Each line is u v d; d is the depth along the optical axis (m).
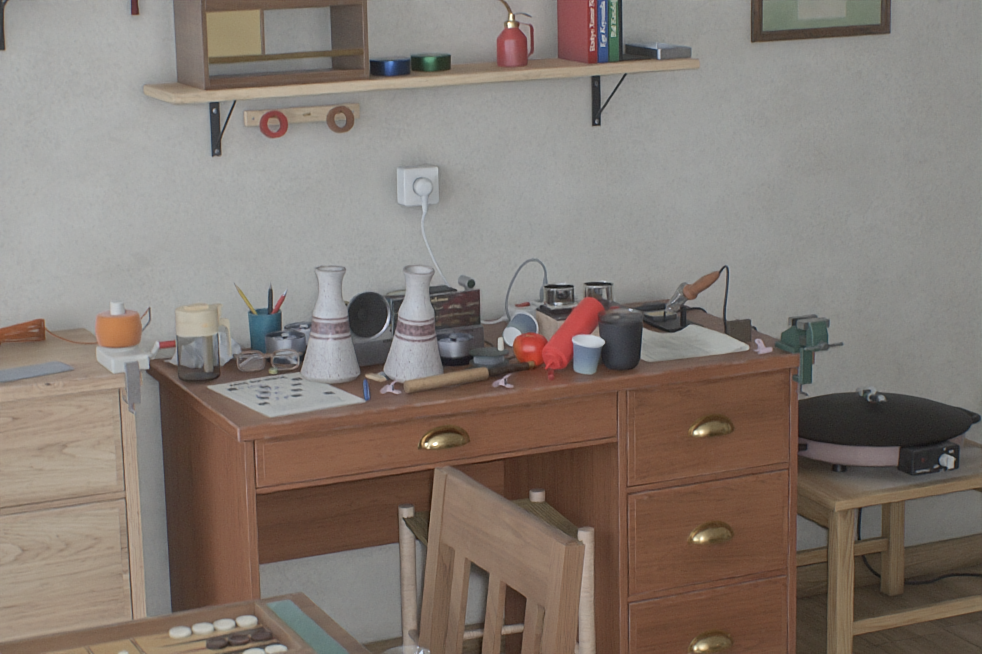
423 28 4.407
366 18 4.148
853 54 4.848
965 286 5.098
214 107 4.250
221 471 3.948
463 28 4.444
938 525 5.200
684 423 4.169
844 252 4.939
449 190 4.499
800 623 4.892
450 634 2.911
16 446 3.811
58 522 3.869
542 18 4.514
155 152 4.224
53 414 3.827
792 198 4.853
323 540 4.485
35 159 4.129
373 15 4.357
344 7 4.228
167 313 4.296
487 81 4.267
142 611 3.970
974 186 5.055
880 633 4.820
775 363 4.197
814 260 4.908
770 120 4.791
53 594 3.891
